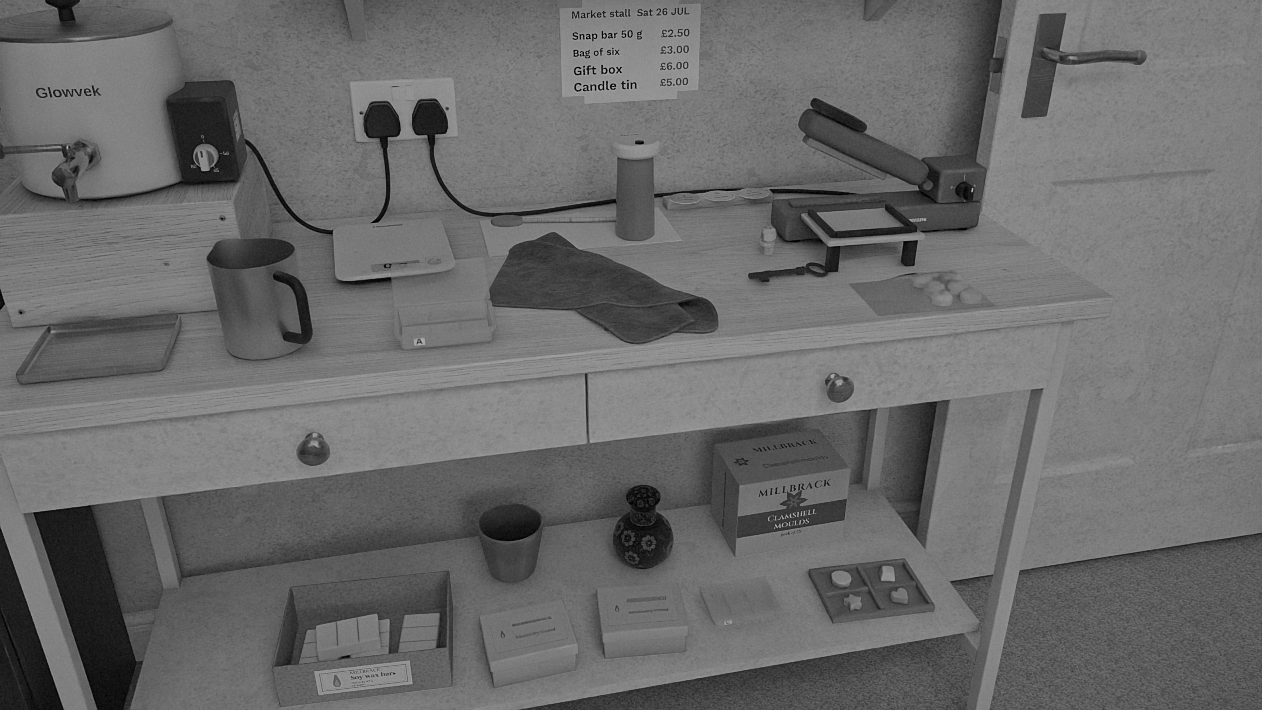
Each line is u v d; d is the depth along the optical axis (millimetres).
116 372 1067
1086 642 1815
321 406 1090
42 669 1371
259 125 1433
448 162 1516
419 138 1482
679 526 1810
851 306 1227
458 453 1155
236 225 1171
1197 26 1530
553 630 1499
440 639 1555
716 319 1185
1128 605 1901
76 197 1060
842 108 1620
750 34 1533
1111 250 1680
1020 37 1471
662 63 1520
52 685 1399
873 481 1902
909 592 1651
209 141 1174
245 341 1088
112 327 1164
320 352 1117
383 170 1500
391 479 1739
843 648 1555
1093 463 1897
